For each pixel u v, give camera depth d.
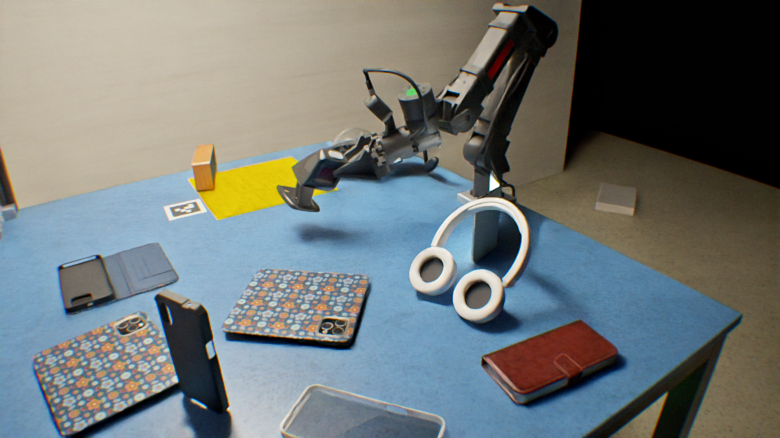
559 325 0.737
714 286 2.309
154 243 0.966
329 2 2.262
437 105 0.920
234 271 0.881
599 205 3.069
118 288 0.827
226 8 2.024
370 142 0.945
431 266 0.822
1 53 1.622
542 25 0.976
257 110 2.261
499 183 0.906
